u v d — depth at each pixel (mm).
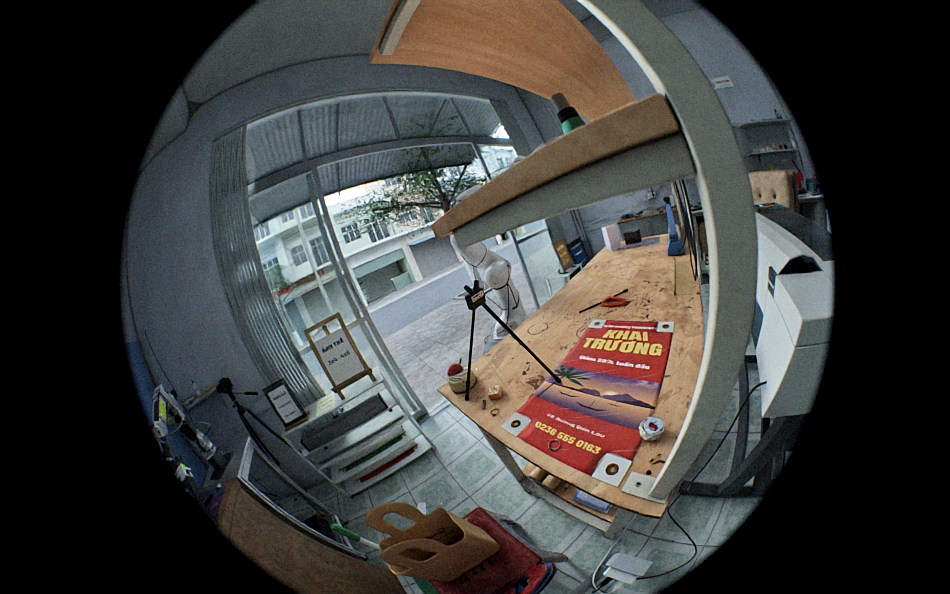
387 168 3063
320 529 345
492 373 544
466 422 1379
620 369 352
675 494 288
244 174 752
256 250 878
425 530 267
